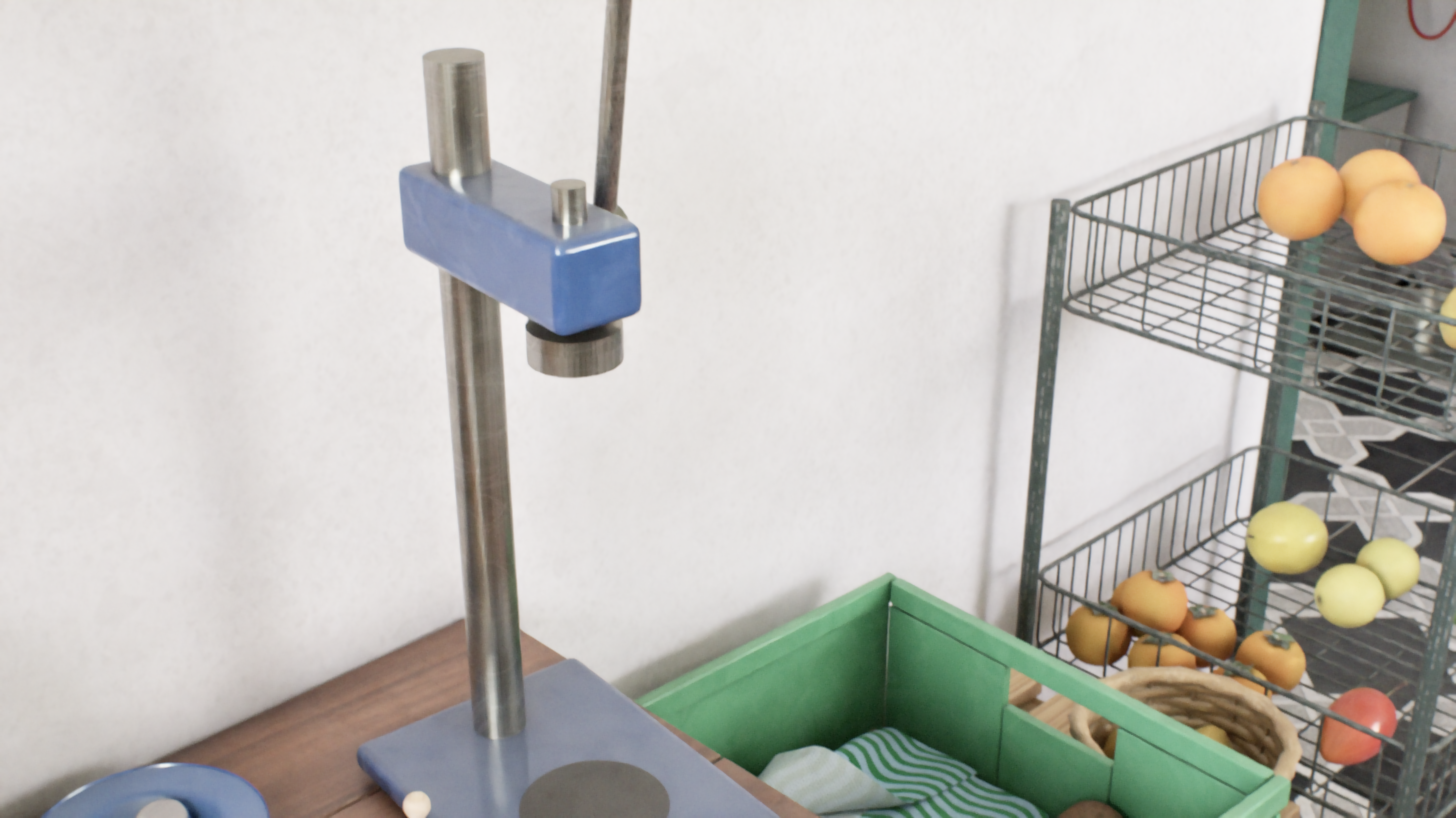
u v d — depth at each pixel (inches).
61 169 34.36
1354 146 147.61
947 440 58.53
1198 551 74.09
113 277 35.84
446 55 33.37
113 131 34.86
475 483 36.70
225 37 35.90
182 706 40.37
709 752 40.35
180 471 38.37
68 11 33.48
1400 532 111.70
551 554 47.19
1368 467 119.57
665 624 51.40
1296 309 72.84
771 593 54.47
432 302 41.73
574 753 39.02
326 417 40.63
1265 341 72.32
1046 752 51.73
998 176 55.87
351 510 41.99
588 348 31.89
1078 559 67.19
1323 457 120.90
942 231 54.74
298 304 39.14
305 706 42.02
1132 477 68.11
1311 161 62.18
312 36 37.28
